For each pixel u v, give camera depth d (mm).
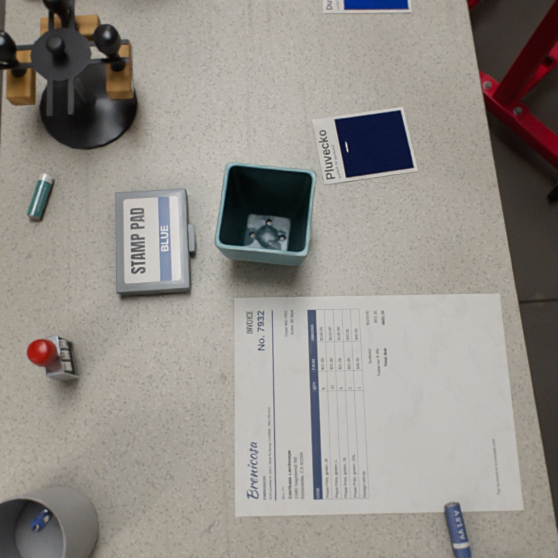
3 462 616
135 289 642
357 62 730
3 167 693
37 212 667
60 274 664
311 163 698
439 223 682
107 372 639
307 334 650
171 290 650
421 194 690
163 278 645
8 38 588
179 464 617
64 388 634
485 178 695
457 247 675
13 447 620
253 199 661
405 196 689
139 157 698
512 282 666
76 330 649
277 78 724
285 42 735
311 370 641
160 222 660
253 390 635
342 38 738
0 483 611
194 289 661
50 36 599
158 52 731
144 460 618
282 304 657
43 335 648
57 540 595
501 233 680
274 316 654
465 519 607
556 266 1659
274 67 727
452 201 688
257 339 648
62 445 621
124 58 615
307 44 735
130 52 648
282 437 624
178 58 729
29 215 666
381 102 717
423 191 691
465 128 710
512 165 1729
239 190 648
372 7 746
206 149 701
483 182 694
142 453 620
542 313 1627
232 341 648
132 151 699
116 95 641
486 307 659
